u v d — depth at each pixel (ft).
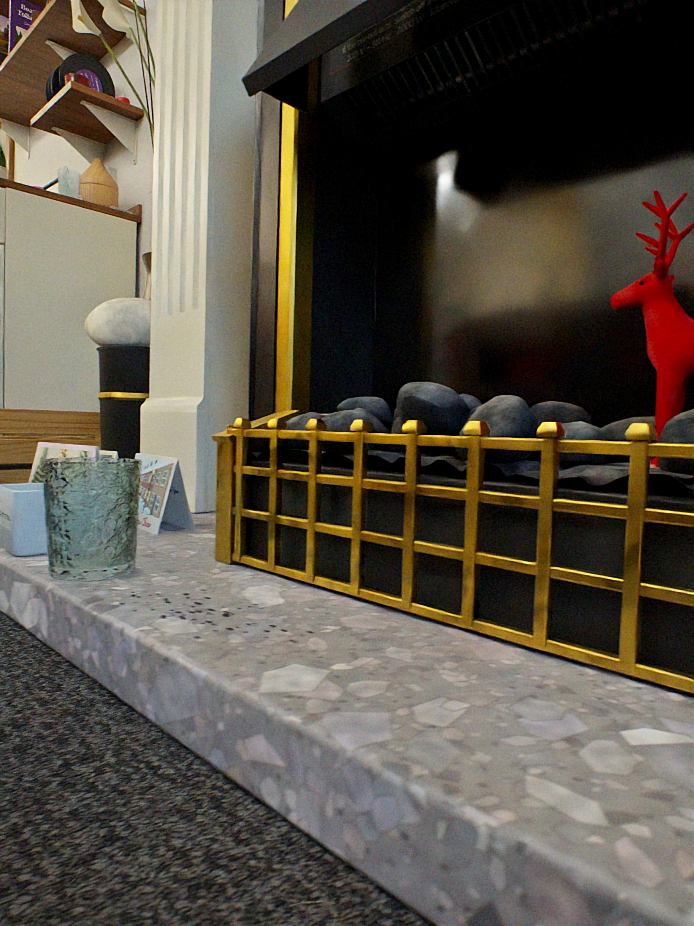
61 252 5.461
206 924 0.681
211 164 2.728
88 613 1.322
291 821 0.851
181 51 2.863
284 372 2.005
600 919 0.543
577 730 0.827
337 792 0.782
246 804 0.907
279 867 0.776
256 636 1.171
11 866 0.758
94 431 4.729
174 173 2.957
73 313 5.570
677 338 1.158
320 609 1.359
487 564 1.172
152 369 3.096
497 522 1.208
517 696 0.932
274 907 0.709
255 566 1.688
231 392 2.876
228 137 2.782
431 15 1.691
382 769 0.732
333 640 1.161
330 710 0.870
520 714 0.872
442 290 2.034
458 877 0.652
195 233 2.810
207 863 0.779
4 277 5.154
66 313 5.525
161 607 1.338
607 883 0.545
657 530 0.998
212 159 2.730
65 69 5.876
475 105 1.838
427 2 1.700
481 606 1.237
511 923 0.607
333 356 2.128
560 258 1.744
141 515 2.358
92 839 0.816
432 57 1.746
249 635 1.175
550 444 1.071
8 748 1.038
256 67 1.700
